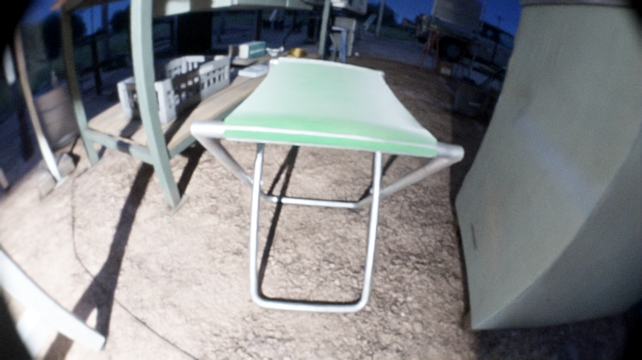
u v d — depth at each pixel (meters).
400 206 0.848
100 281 0.409
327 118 0.271
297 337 0.454
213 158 0.938
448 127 1.560
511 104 0.488
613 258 0.215
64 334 0.234
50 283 0.310
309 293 0.551
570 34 0.229
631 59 0.101
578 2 0.176
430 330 0.484
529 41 0.383
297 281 0.574
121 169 0.790
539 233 0.312
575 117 0.248
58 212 0.509
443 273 0.629
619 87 0.136
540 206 0.328
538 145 0.362
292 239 0.680
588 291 0.279
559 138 0.294
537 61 0.360
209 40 2.898
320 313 0.511
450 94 2.443
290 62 0.507
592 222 0.200
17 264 0.118
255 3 0.763
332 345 0.447
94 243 0.491
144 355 0.315
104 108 1.293
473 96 1.745
